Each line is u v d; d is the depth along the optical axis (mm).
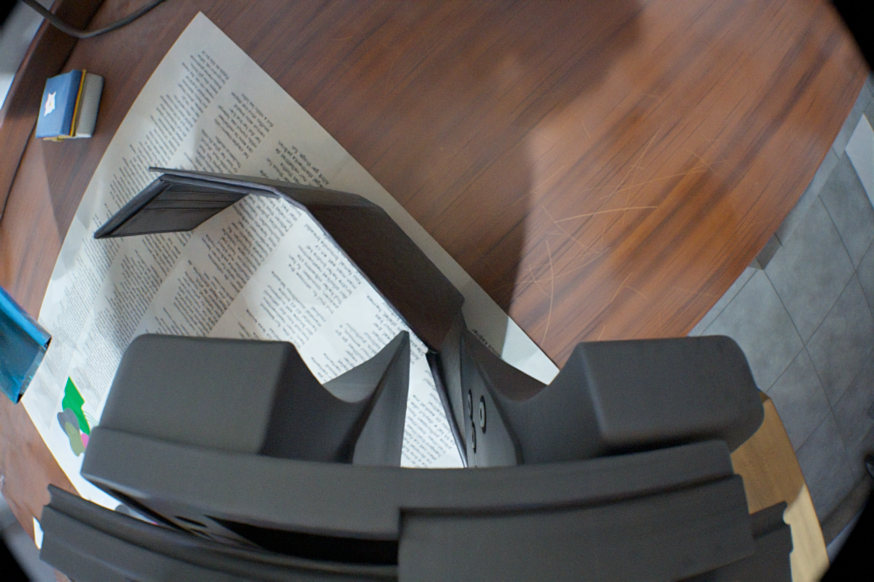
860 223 782
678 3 167
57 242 258
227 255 227
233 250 226
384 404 92
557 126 190
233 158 219
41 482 326
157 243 235
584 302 199
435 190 204
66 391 278
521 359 207
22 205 265
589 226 194
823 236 823
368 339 219
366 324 218
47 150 250
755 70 164
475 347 123
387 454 99
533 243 200
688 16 168
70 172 246
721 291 186
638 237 191
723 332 920
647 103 181
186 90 219
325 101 207
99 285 251
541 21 183
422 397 219
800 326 870
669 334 194
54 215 255
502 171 198
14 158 249
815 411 880
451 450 220
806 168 166
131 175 233
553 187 195
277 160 215
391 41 197
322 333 223
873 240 774
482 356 113
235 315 231
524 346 206
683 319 192
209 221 226
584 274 198
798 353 879
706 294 188
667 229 188
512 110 193
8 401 316
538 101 190
